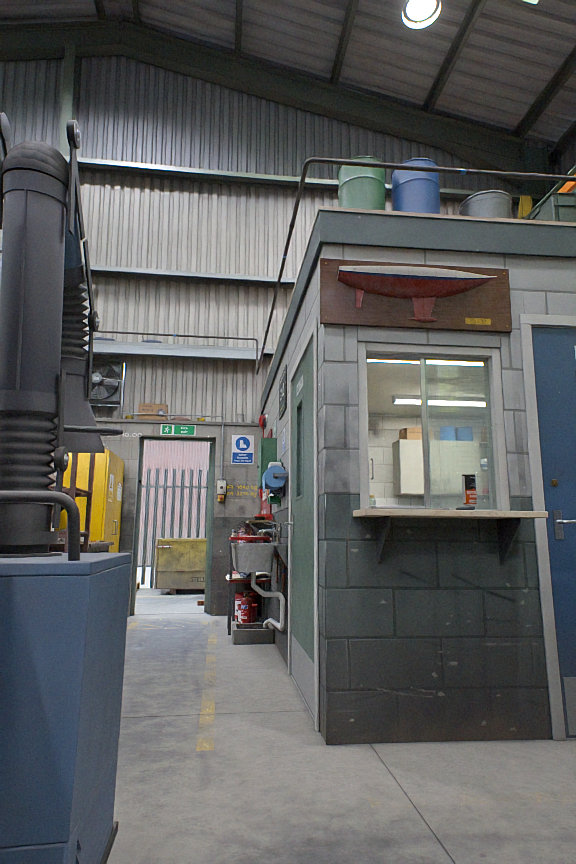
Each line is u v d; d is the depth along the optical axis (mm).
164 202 7537
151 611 6856
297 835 1799
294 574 3756
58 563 1164
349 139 8068
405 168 3000
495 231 3093
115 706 1521
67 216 1611
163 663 4115
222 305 7378
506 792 2118
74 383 1746
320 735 2665
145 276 7314
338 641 2629
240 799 2032
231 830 1827
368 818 1908
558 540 2849
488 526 2816
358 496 2764
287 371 4487
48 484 1468
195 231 7518
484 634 2720
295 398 3952
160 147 7670
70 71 7484
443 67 7541
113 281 7258
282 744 2550
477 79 7634
